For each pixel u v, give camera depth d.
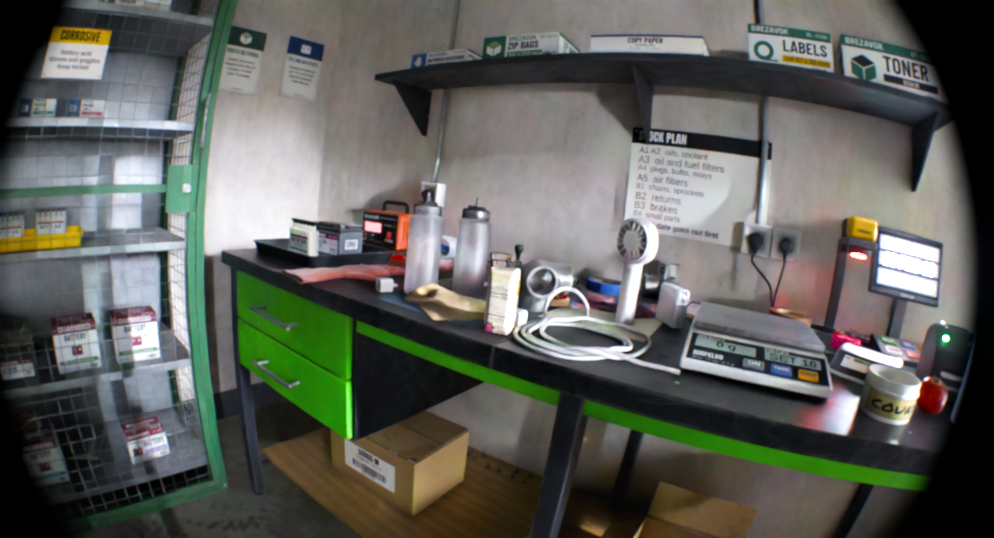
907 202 0.752
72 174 1.031
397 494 1.190
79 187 0.780
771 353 0.559
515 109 1.429
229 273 1.722
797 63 0.765
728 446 0.488
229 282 1.728
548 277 0.907
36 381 0.738
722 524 0.890
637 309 0.921
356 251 1.253
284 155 1.848
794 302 0.986
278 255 1.125
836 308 0.868
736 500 1.079
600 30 1.230
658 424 0.545
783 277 1.002
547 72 1.203
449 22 1.551
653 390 0.517
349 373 0.902
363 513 1.144
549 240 1.402
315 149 1.984
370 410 0.962
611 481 1.325
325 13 1.815
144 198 1.318
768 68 0.777
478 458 1.540
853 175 0.851
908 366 0.603
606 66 1.058
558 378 0.589
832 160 0.885
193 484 1.181
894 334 0.750
